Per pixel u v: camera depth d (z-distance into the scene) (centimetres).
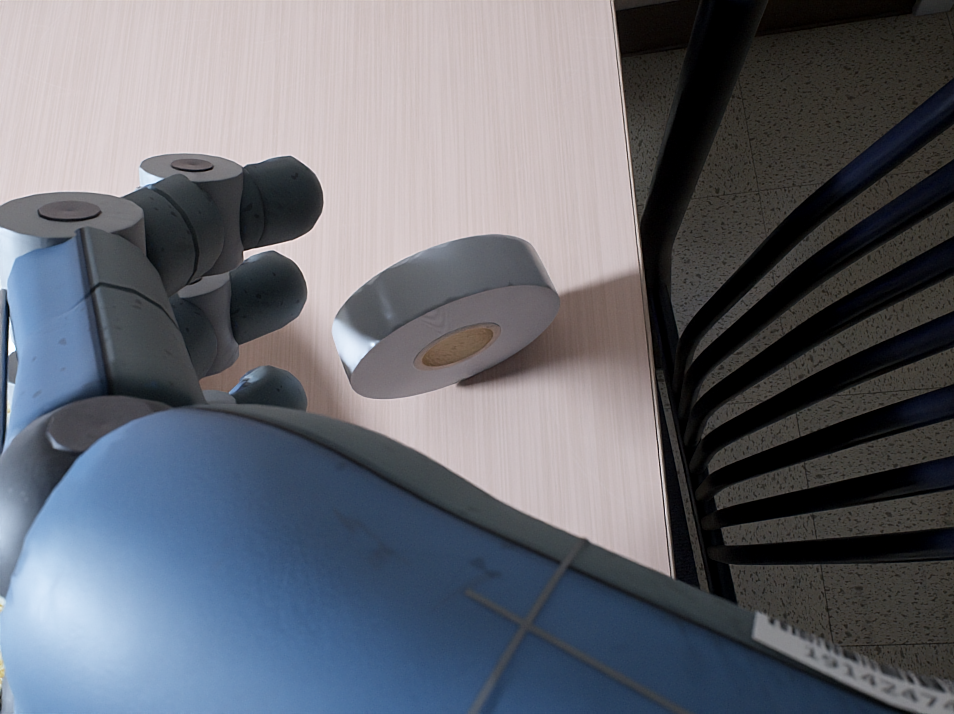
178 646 5.9
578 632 5.6
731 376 43.0
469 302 21.6
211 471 6.7
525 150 30.4
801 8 104.6
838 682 5.6
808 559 36.2
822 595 87.7
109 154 35.0
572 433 26.8
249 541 6.2
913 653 84.0
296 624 5.7
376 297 21.7
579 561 6.4
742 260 100.9
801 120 104.7
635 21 106.3
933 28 104.3
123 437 7.4
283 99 33.7
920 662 83.6
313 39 34.3
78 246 12.3
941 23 104.2
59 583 6.6
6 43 38.7
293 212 19.0
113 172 34.7
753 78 108.0
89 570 6.5
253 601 5.9
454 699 5.3
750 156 104.8
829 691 5.5
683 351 52.1
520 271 22.2
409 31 33.3
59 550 6.7
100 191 34.5
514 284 21.8
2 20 39.3
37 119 36.7
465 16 32.9
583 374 27.3
